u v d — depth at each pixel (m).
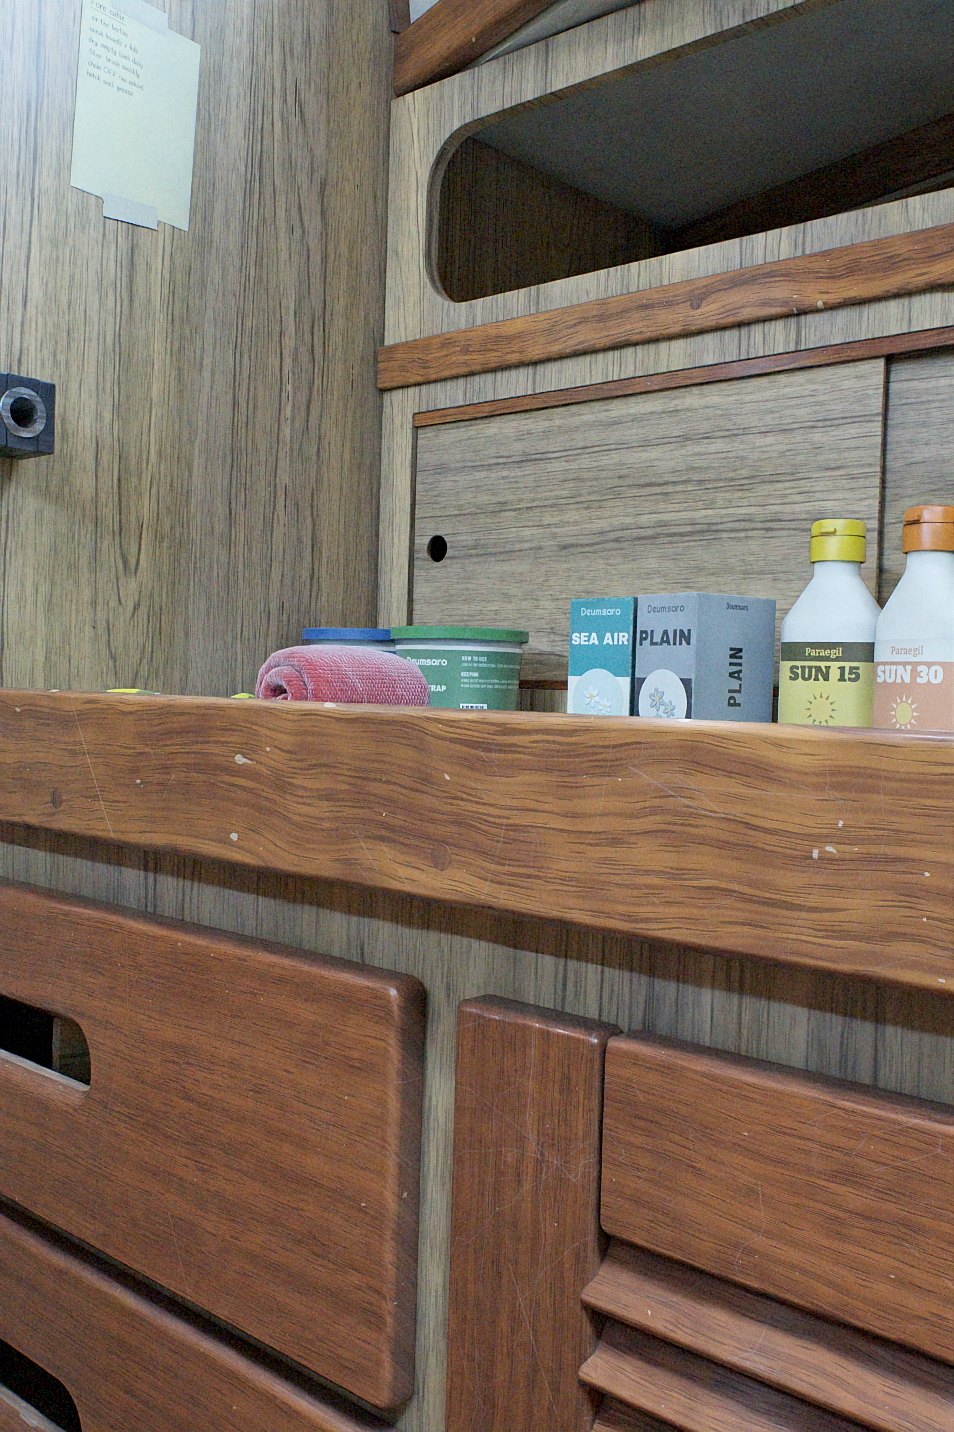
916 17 1.036
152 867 0.587
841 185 1.314
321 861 0.466
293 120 1.122
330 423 1.166
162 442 1.037
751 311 0.941
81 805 0.571
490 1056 0.430
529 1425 0.418
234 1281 0.520
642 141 1.286
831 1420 0.358
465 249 1.287
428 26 1.152
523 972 0.442
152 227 1.021
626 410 1.031
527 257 1.356
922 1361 0.342
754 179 1.373
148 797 0.537
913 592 0.754
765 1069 0.369
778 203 1.387
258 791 0.490
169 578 1.047
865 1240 0.342
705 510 0.982
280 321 1.120
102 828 0.560
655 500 1.013
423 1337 0.474
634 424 1.026
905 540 0.759
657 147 1.299
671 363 0.996
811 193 1.348
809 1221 0.353
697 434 0.987
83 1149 0.595
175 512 1.048
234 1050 0.520
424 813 0.432
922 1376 0.340
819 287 0.905
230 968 0.522
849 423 0.905
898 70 1.124
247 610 1.106
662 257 1.002
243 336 1.091
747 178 1.371
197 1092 0.537
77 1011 0.598
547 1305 0.413
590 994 0.423
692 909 0.362
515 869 0.405
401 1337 0.468
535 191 1.361
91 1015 0.590
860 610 0.812
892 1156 0.337
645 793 0.373
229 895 0.550
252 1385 0.514
